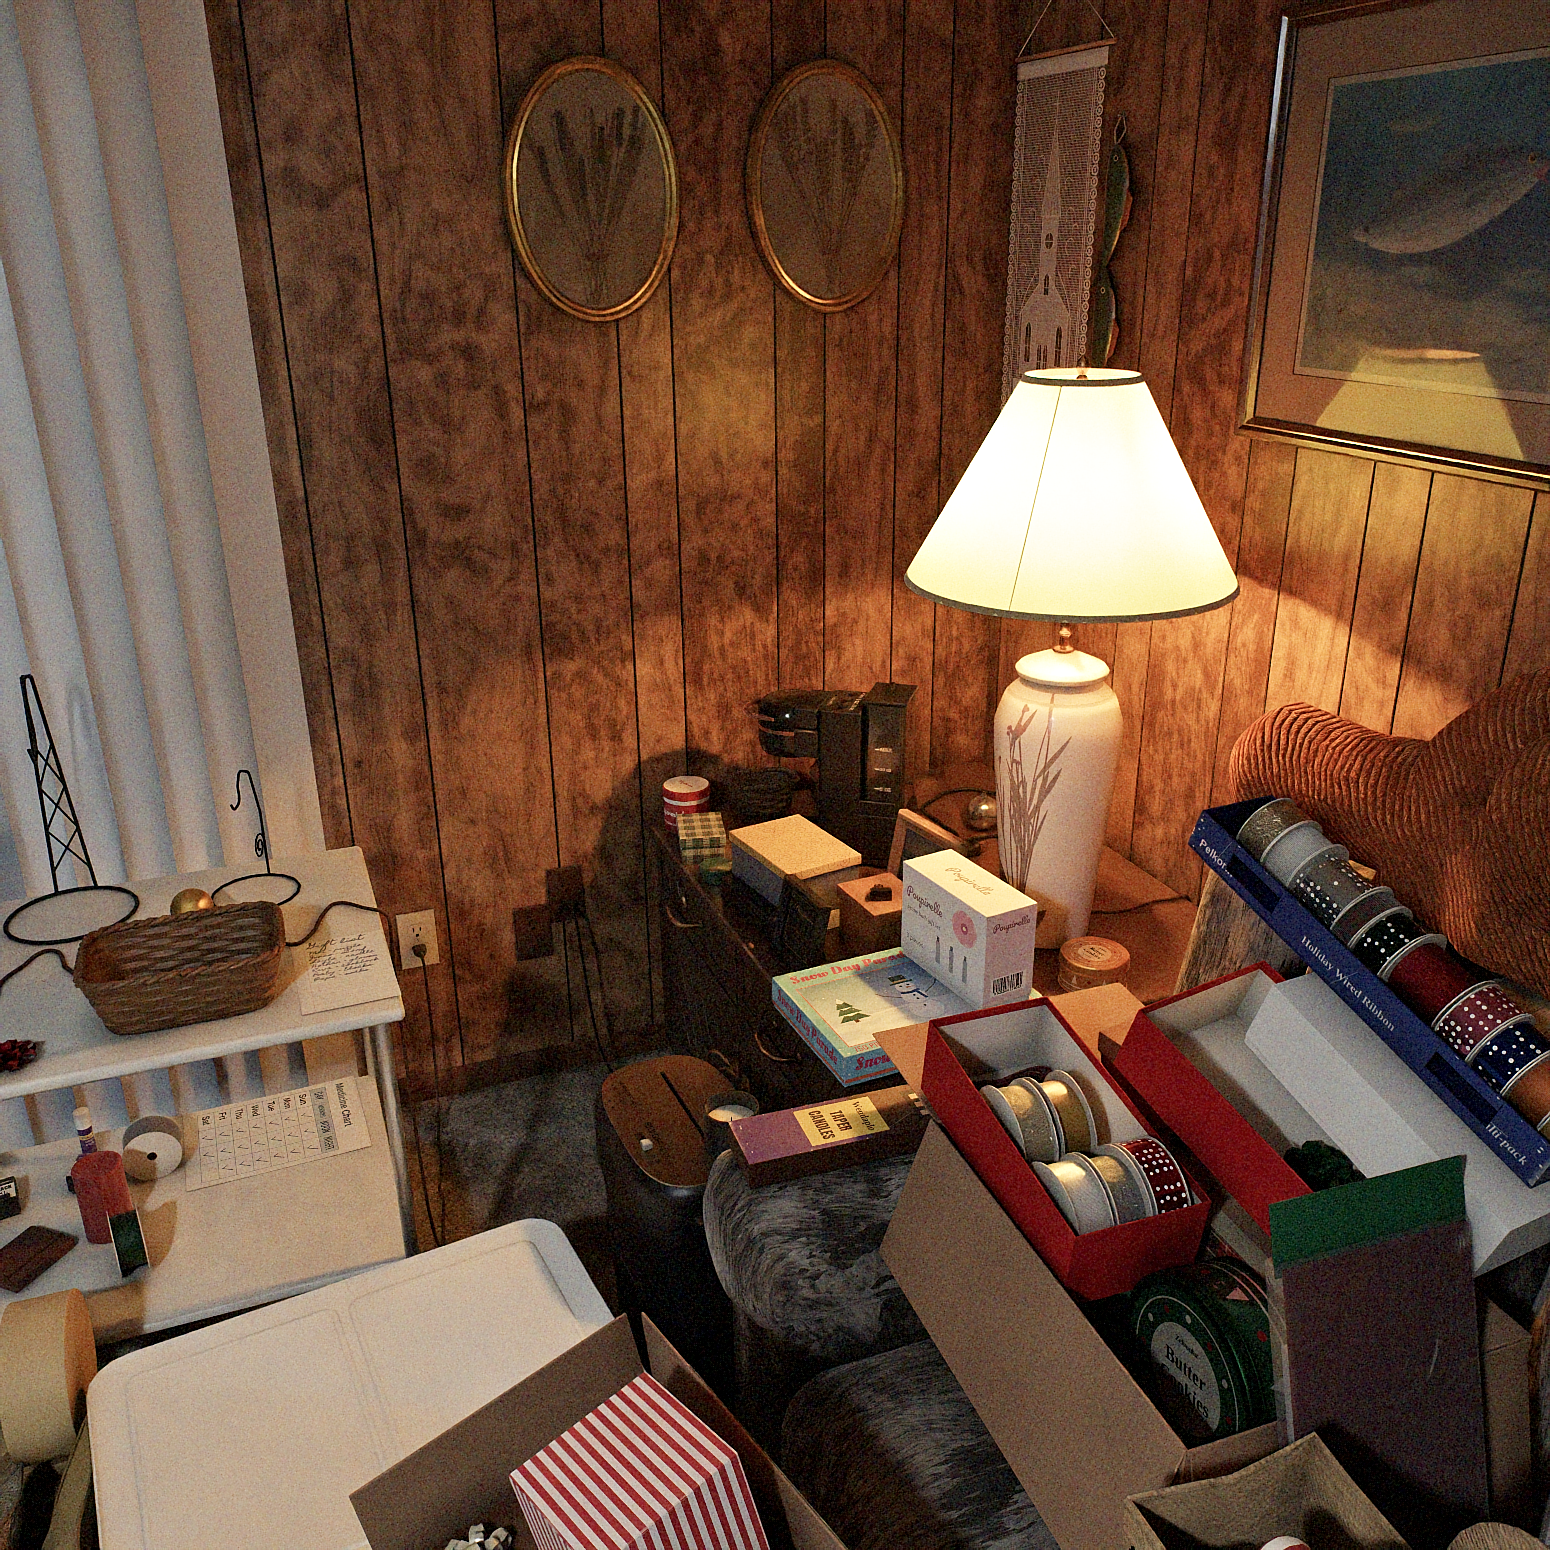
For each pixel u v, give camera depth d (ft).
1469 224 5.275
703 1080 6.499
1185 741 7.449
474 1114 8.764
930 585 6.164
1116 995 5.695
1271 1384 3.843
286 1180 6.983
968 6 7.800
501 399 7.604
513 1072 9.082
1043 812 6.593
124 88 6.241
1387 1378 3.674
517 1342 5.595
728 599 8.504
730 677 8.690
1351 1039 4.140
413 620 7.843
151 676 7.120
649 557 8.226
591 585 8.154
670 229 7.562
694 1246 5.848
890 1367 5.008
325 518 7.481
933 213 8.139
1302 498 6.367
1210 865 4.693
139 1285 6.295
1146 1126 4.524
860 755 7.658
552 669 8.244
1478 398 5.346
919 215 8.112
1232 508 6.826
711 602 8.469
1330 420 6.080
